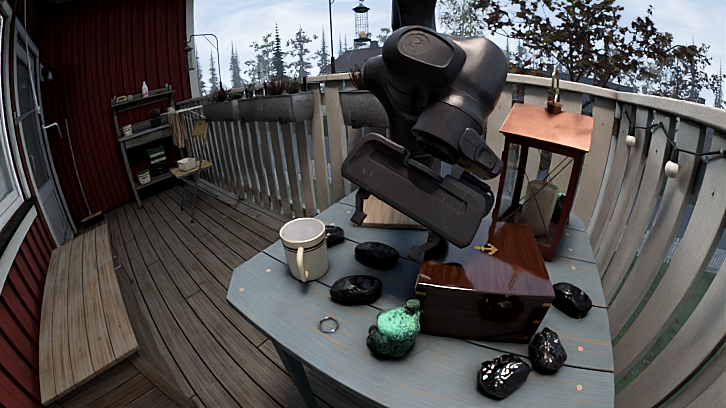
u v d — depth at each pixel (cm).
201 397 69.9
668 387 10.2
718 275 9.3
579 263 41.0
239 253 167.1
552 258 42.7
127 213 223.9
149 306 111.5
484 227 40.1
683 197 22.7
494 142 95.9
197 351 91.4
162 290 125.8
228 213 223.0
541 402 19.3
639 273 34.6
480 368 26.5
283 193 193.4
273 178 194.9
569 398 18.1
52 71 126.1
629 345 27.6
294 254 42.4
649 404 12.1
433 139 31.3
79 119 175.4
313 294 42.1
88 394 29.4
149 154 255.0
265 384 81.7
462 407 21.9
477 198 30.7
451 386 24.9
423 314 31.7
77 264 73.3
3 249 29.7
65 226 148.8
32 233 68.0
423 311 31.5
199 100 237.8
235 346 98.0
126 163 214.8
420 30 29.7
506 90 85.8
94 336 44.0
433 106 31.3
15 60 47.9
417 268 47.2
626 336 30.4
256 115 147.5
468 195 31.0
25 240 57.3
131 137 213.4
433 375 26.8
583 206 80.1
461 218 31.0
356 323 36.1
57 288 55.2
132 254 156.1
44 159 124.2
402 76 31.9
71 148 169.1
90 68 170.5
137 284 126.7
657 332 20.3
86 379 29.9
